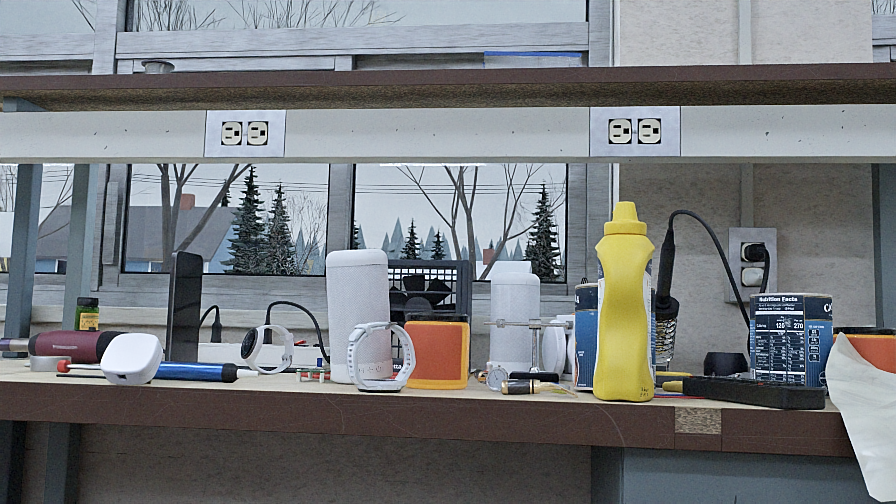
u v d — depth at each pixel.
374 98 1.197
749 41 1.339
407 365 0.821
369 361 0.899
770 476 0.759
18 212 1.423
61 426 1.371
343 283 0.899
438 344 0.855
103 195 1.607
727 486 0.763
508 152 1.131
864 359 0.939
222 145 1.187
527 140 1.130
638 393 0.745
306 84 1.147
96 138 1.213
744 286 1.269
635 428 0.732
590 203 1.487
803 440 0.713
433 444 1.347
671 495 0.768
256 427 0.776
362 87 1.146
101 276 1.601
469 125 1.143
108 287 1.589
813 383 0.883
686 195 1.339
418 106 1.233
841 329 0.966
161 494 1.397
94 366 0.896
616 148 1.113
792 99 1.147
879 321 1.245
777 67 1.066
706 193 1.335
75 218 1.418
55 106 1.289
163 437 1.407
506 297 1.143
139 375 0.791
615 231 0.791
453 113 1.147
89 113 1.219
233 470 1.385
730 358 1.152
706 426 0.726
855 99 1.139
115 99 1.240
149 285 1.584
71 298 1.403
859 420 0.696
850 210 1.303
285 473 1.373
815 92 1.112
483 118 1.141
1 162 1.266
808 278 1.300
